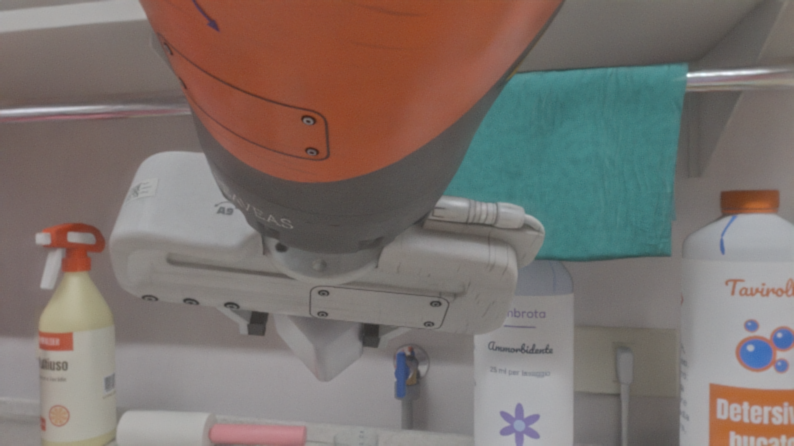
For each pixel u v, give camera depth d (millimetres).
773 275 507
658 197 467
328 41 130
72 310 692
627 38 586
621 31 563
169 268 292
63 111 596
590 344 703
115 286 857
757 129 666
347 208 196
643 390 691
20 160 889
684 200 685
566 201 481
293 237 216
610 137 478
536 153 489
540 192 489
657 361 687
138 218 263
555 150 489
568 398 578
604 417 710
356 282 299
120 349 858
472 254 277
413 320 321
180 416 688
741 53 531
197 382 831
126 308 854
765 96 663
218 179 216
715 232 531
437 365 754
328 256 274
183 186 275
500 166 492
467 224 279
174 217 265
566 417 577
